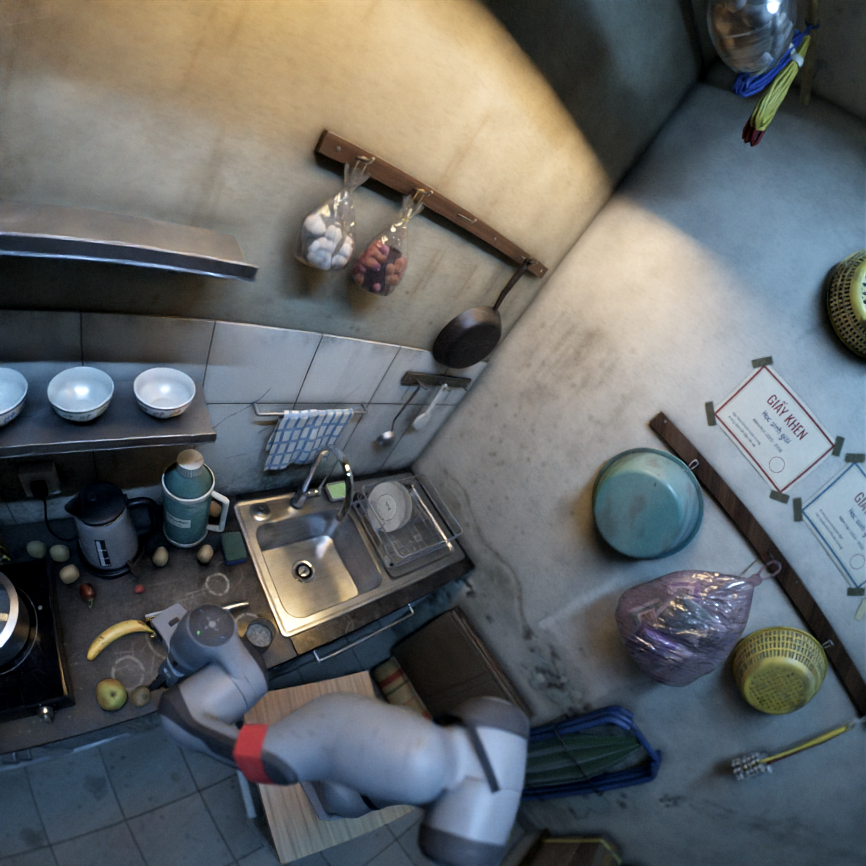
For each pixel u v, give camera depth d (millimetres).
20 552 538
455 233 778
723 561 803
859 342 500
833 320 559
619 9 432
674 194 805
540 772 1150
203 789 862
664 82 636
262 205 504
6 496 506
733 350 765
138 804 689
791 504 680
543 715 1209
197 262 365
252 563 927
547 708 1197
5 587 392
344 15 321
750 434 751
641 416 955
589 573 1085
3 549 473
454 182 664
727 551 797
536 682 1231
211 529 859
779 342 680
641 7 434
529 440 1216
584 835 1046
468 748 324
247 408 821
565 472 1131
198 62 283
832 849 383
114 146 300
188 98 313
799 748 533
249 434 891
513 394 1248
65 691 415
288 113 408
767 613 709
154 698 556
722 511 808
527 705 1236
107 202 348
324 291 714
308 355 813
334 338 819
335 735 308
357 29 346
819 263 576
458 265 865
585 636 1095
